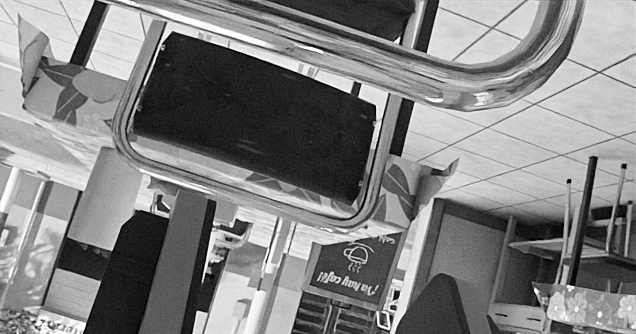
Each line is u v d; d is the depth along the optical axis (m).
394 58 0.246
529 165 2.936
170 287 0.080
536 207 3.695
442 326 0.105
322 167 0.853
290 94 0.863
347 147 0.875
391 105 0.895
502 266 4.026
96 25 1.177
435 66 0.249
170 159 1.153
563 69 1.885
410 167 1.203
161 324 0.075
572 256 2.462
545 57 0.254
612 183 2.822
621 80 1.831
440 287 0.110
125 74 3.407
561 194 3.260
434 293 0.111
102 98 1.111
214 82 0.836
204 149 0.809
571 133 2.379
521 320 3.544
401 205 1.192
